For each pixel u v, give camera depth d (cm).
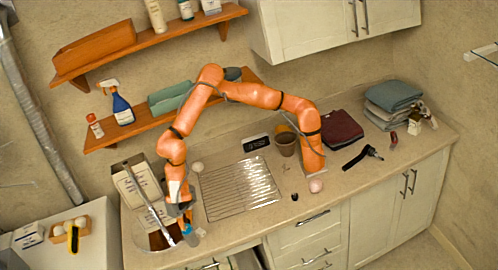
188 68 149.5
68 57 108.7
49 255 129.0
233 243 126.4
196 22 118.2
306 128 132.2
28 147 140.8
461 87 133.3
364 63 178.1
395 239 182.5
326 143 159.4
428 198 173.0
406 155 141.3
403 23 134.7
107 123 142.0
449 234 176.6
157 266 123.0
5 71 109.4
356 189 133.5
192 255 124.7
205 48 146.9
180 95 133.1
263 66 160.7
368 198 149.4
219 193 150.6
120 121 133.2
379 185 147.1
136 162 151.3
